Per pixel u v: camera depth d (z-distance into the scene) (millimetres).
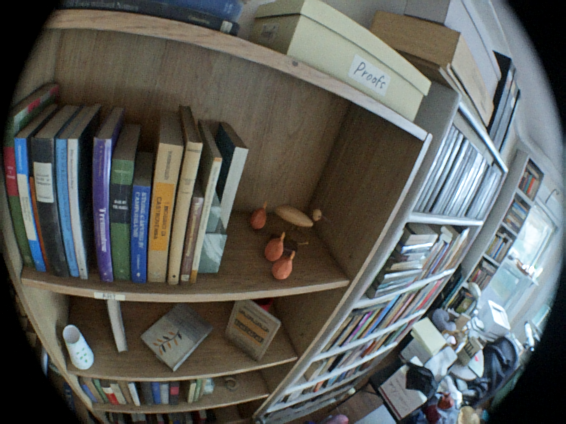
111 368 485
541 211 1822
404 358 1625
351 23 321
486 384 1622
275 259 582
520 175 1652
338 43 336
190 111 445
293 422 1582
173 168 334
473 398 1710
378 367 2299
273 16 383
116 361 511
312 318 755
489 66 523
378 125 603
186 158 332
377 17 525
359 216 640
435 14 385
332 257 700
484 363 1856
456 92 464
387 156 576
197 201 370
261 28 426
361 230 630
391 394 1274
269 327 656
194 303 814
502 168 953
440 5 370
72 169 255
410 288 901
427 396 1095
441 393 1244
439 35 397
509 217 1809
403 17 464
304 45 322
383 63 378
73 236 296
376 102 384
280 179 725
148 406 658
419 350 1530
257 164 670
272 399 1009
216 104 546
